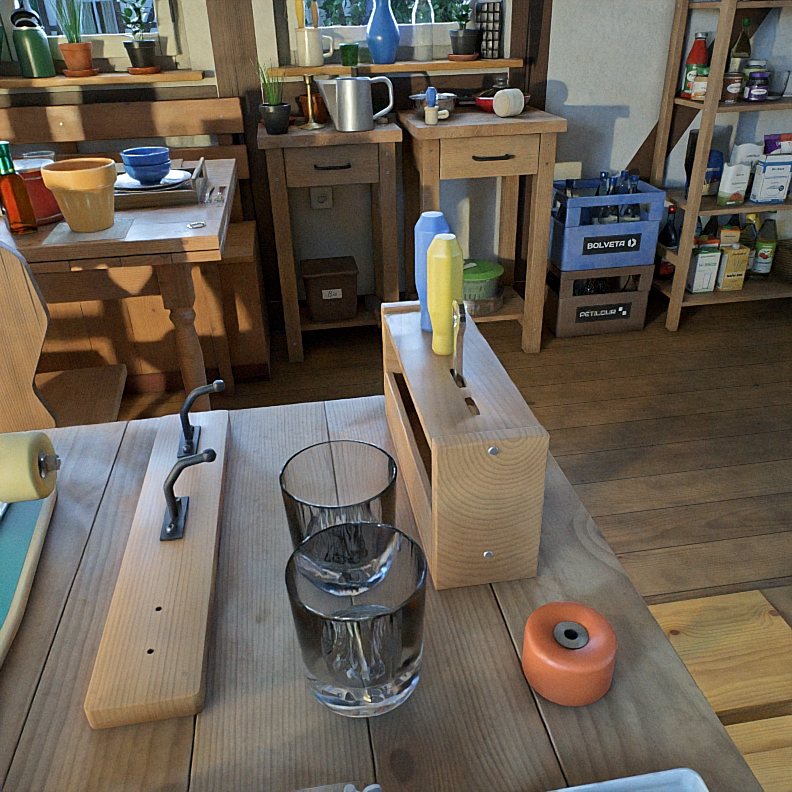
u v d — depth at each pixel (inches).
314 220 105.18
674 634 55.79
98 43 91.98
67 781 15.99
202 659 18.04
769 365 97.87
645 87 103.47
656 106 105.05
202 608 19.56
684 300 107.17
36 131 92.10
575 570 21.48
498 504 19.63
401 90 98.34
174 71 92.90
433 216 23.31
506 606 20.27
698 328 109.44
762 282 113.00
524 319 102.09
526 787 15.58
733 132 108.84
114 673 17.71
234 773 16.05
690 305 107.08
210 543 21.95
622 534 67.79
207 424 28.28
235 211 101.74
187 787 15.82
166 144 96.97
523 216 109.94
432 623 19.79
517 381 95.72
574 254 101.33
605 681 17.11
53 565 22.29
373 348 106.20
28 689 18.21
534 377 96.61
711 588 61.29
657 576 62.74
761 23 101.70
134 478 26.35
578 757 16.17
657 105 105.00
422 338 24.77
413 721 17.10
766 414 86.47
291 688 18.02
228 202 68.89
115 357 92.91
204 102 93.58
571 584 20.97
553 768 15.95
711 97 92.43
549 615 17.98
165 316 91.31
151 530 22.57
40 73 88.46
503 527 20.07
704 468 76.91
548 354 102.79
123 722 17.13
